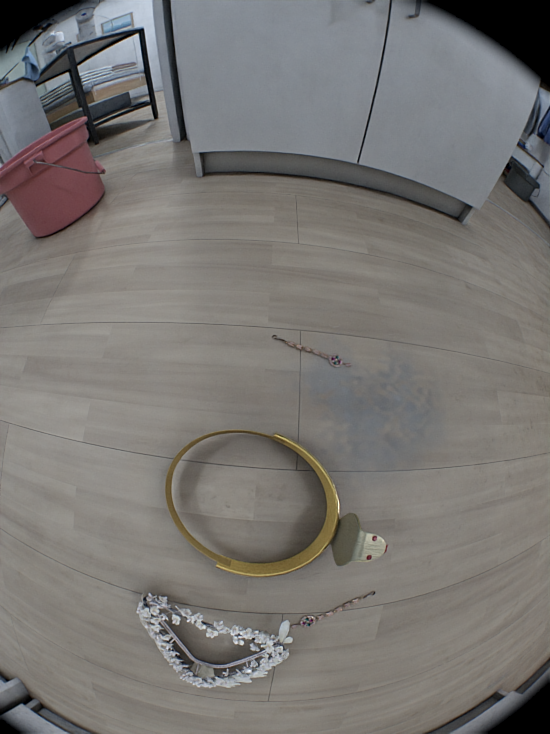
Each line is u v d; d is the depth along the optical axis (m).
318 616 0.231
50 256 0.446
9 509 0.262
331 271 0.407
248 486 0.294
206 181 0.522
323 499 0.288
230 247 0.425
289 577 0.254
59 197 0.398
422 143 0.327
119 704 0.139
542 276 0.488
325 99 0.293
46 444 0.304
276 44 0.172
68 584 0.232
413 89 0.201
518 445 0.298
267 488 0.293
